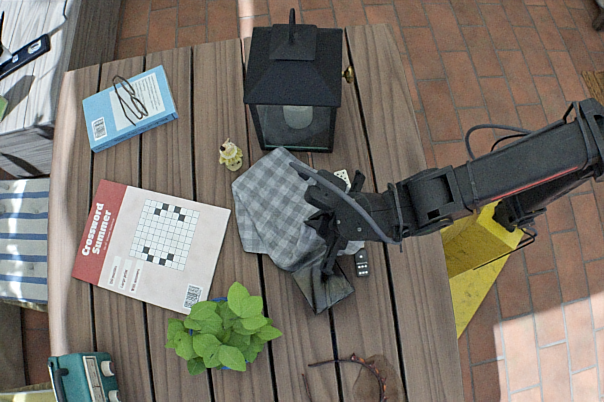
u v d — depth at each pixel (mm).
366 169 874
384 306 797
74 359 645
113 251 830
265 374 766
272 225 835
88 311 801
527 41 1833
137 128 886
